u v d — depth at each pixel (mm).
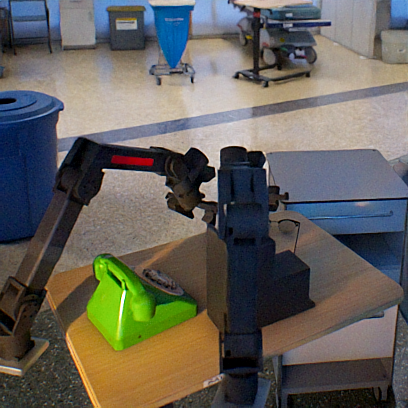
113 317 1258
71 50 7987
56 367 2385
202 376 1184
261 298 1302
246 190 1038
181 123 5252
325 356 2136
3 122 3071
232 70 7135
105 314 1281
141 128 5104
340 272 1546
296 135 5026
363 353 2155
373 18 7758
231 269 1025
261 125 5250
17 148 3153
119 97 5963
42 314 2699
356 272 1548
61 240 1228
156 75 6423
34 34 8236
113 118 5339
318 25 7055
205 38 8970
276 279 1312
